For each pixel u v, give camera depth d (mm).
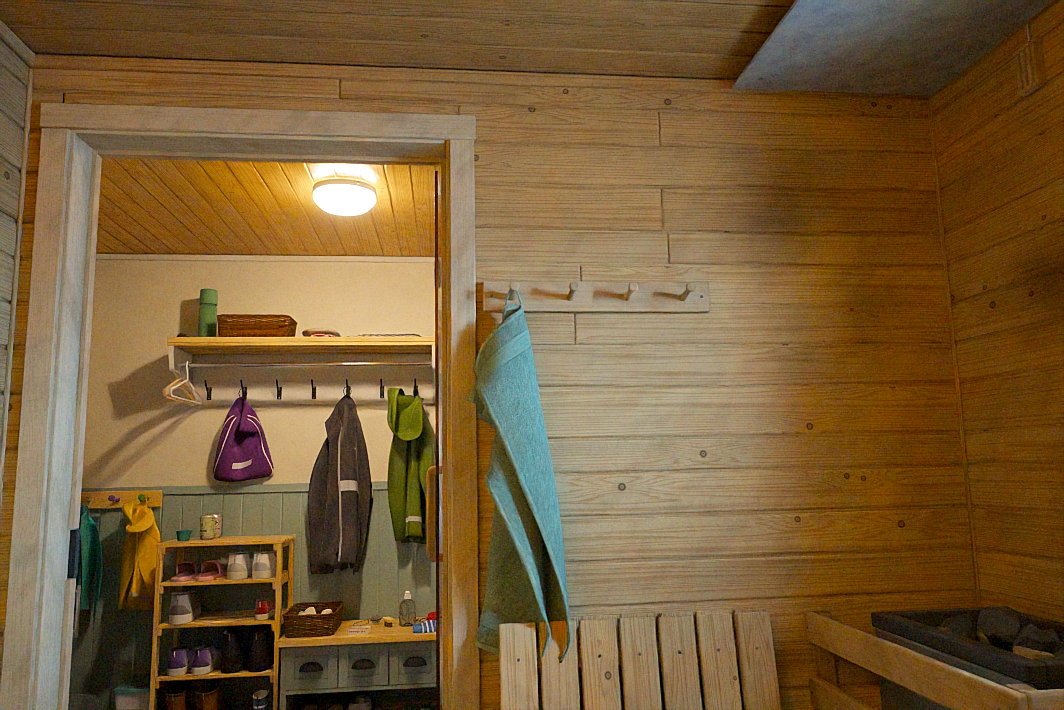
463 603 1612
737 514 1724
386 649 3414
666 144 1826
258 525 3800
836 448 1765
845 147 1877
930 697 1255
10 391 1587
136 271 3911
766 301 1797
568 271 1754
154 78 1711
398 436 3735
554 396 1709
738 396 1756
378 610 3810
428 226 3581
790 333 1793
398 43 1676
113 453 3774
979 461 1748
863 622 1714
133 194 3093
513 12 1571
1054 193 1530
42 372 1584
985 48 1682
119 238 3661
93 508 3711
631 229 1791
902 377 1808
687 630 1593
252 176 2933
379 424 3937
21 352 1598
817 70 1761
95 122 1669
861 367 1801
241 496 3811
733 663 1582
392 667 3406
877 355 1809
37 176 1652
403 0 1523
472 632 1606
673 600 1674
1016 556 1645
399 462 3810
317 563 3766
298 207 3286
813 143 1869
